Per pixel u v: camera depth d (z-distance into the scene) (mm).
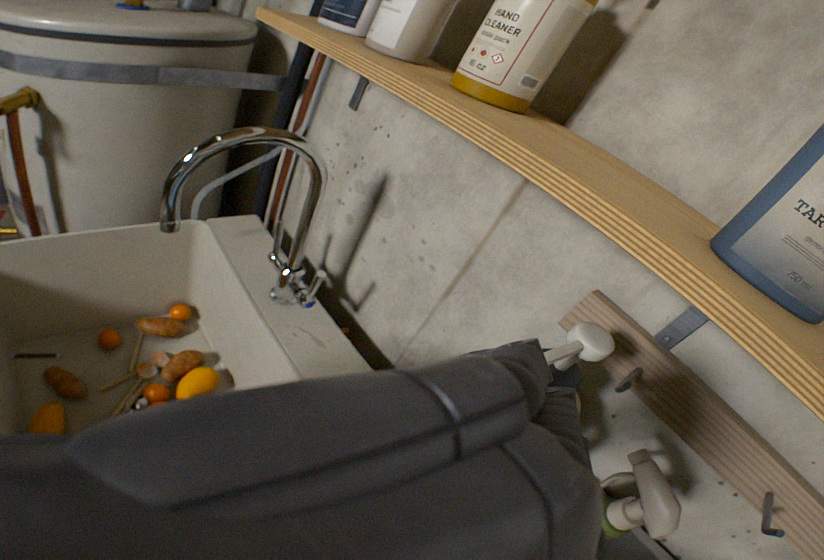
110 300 739
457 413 53
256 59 864
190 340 853
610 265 401
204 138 729
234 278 680
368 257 689
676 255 199
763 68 254
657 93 323
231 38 600
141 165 648
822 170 169
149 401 678
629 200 240
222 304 757
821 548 258
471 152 489
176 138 664
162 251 746
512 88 314
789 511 282
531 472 54
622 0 312
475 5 424
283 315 654
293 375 581
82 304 696
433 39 373
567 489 55
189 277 840
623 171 317
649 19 303
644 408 403
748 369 321
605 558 437
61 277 624
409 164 569
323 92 684
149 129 605
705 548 366
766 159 276
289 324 645
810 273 189
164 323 806
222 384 804
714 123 297
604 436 444
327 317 690
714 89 288
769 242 198
